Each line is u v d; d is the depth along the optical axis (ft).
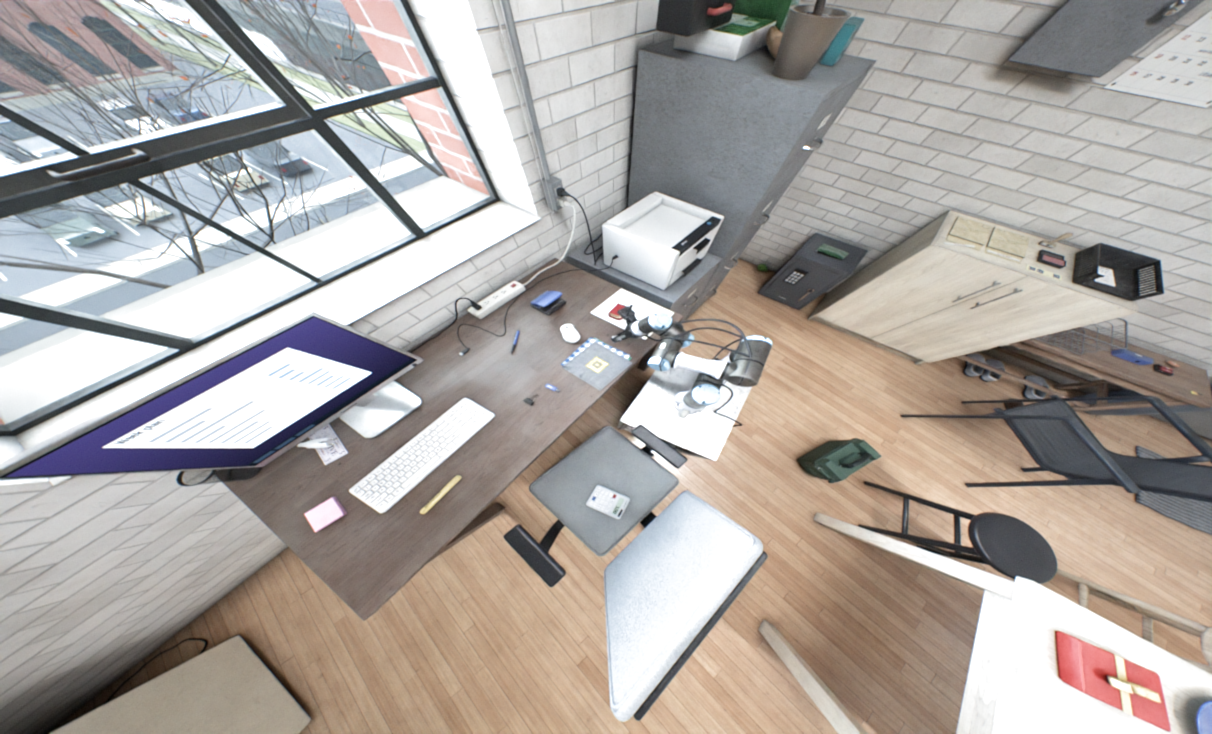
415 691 3.346
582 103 2.548
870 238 5.264
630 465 3.313
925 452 4.973
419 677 3.403
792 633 3.724
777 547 4.192
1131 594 4.068
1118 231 3.665
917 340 5.288
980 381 5.729
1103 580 4.138
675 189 3.522
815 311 6.300
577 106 2.532
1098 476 3.484
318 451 2.453
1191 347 4.271
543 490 3.157
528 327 3.179
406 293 2.576
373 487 2.269
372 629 3.596
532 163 2.599
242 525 3.072
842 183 4.752
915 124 3.770
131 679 3.310
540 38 1.962
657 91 2.703
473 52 1.827
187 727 2.645
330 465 2.404
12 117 1.207
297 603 3.692
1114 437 5.240
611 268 3.818
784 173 3.051
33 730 2.919
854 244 5.505
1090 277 3.460
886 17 3.193
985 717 1.942
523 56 1.962
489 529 4.172
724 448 4.880
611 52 2.414
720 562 1.648
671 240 3.171
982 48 3.056
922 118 3.694
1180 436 5.298
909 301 4.715
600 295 3.451
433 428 2.512
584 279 3.573
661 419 3.094
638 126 3.084
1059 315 3.805
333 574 2.048
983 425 5.263
